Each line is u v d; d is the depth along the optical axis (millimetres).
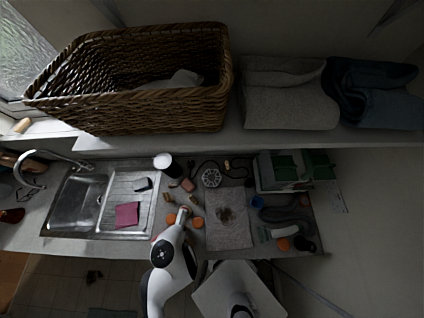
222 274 767
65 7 225
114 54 314
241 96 278
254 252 657
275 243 670
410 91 312
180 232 463
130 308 1201
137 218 737
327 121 232
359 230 467
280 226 704
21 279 1288
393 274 350
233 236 682
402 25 249
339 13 243
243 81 255
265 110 218
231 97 317
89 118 209
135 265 1359
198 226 696
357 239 473
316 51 315
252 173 839
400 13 213
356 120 248
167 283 344
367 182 440
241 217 721
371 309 402
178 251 366
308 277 764
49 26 249
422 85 286
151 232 705
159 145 263
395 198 356
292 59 274
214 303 709
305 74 261
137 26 249
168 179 836
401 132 263
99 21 252
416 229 306
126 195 802
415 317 290
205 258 651
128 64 340
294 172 528
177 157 899
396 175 354
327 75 309
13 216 708
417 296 291
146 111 196
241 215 726
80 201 925
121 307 1204
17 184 844
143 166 880
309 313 736
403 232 334
